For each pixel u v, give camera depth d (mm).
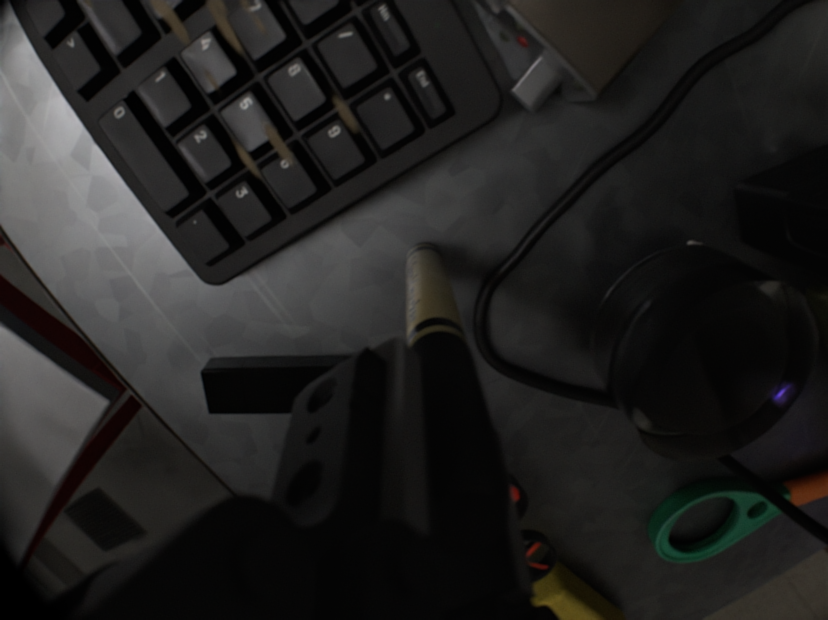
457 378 92
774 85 187
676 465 253
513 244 198
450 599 70
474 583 70
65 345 289
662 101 184
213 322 194
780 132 194
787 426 255
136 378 199
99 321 188
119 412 655
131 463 1128
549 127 183
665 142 190
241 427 213
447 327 115
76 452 294
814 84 188
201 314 193
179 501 1184
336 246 190
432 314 121
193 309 192
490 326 210
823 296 211
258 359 199
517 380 214
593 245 202
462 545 69
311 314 198
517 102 179
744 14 175
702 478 260
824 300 211
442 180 185
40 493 302
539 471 242
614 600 291
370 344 206
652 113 186
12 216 169
